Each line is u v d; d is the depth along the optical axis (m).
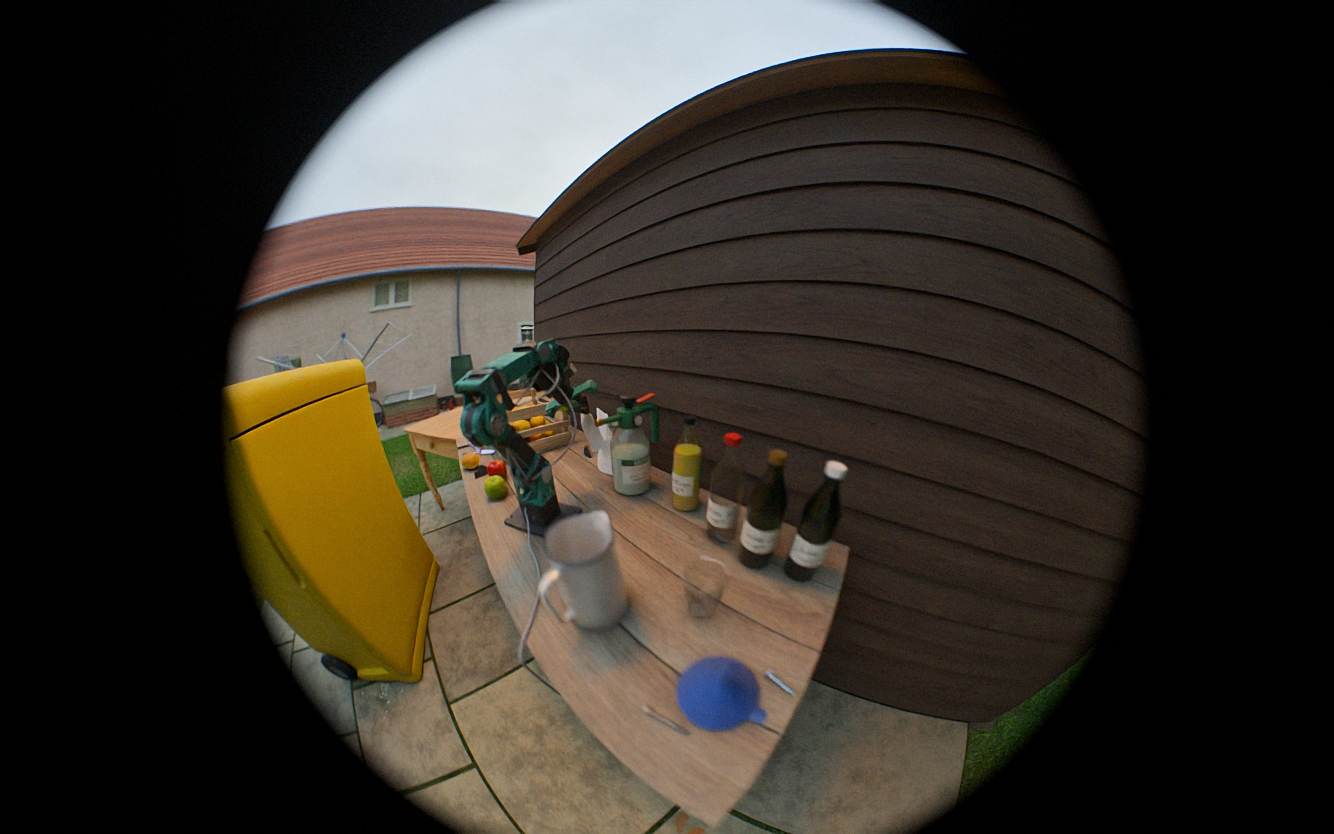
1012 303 0.179
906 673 0.392
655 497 0.694
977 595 0.277
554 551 0.317
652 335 0.774
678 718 0.186
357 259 1.636
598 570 0.281
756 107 0.326
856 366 0.436
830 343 0.461
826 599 0.362
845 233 0.366
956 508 0.332
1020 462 0.221
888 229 0.302
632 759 0.126
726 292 0.580
